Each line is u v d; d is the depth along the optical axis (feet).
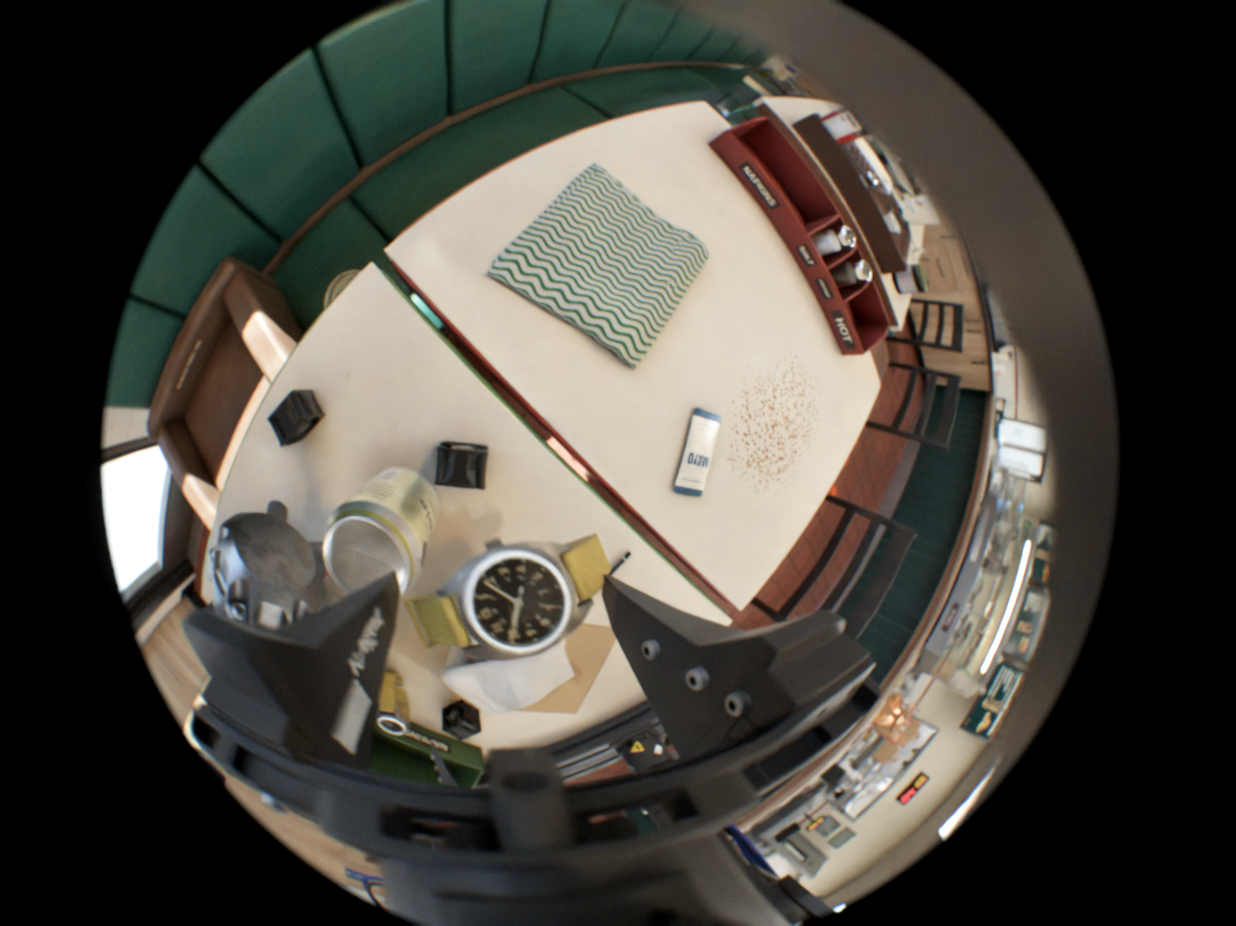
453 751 0.888
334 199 1.221
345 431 0.720
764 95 1.958
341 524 0.435
